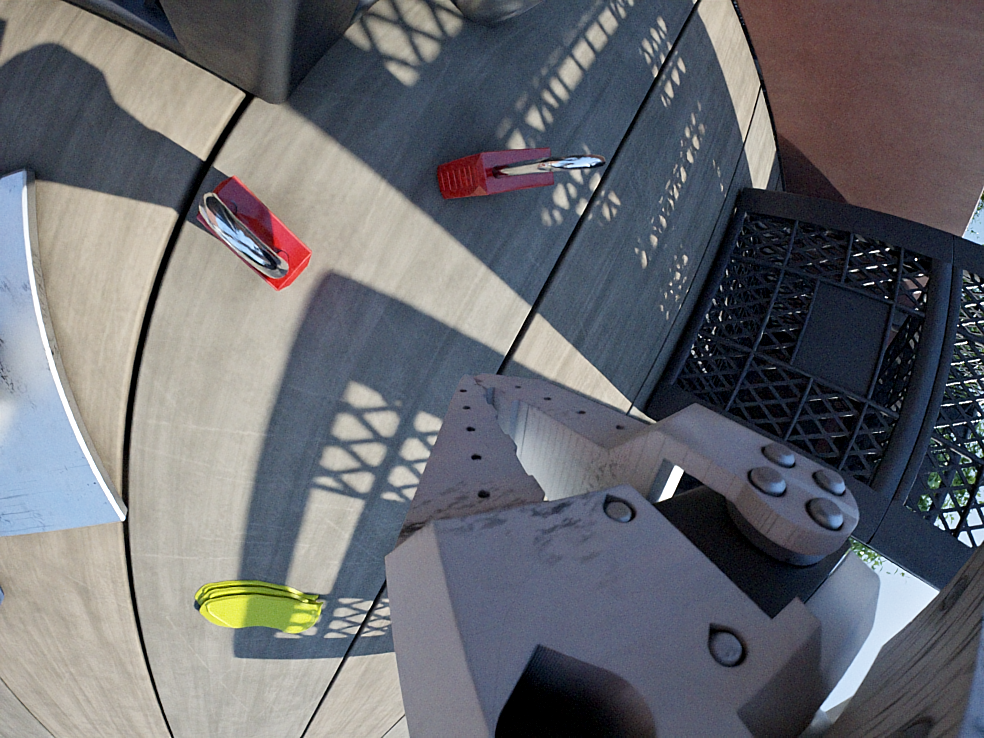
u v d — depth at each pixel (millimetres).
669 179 270
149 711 127
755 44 274
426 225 168
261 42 53
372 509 217
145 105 67
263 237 92
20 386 57
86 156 59
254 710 215
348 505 204
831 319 257
